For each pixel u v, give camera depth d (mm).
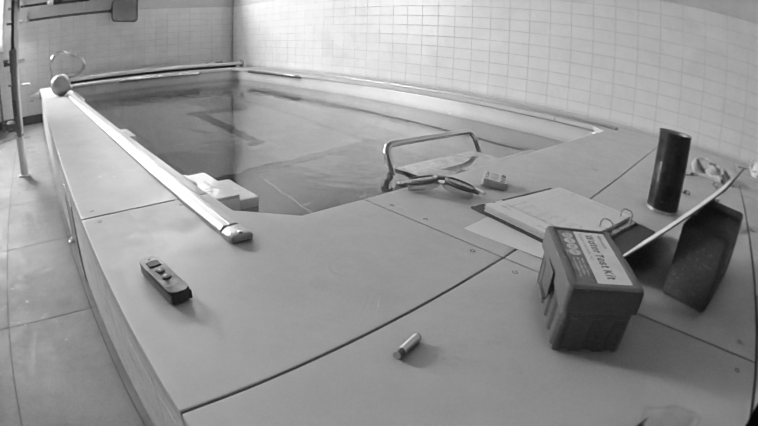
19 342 930
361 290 579
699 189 1036
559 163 1250
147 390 642
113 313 751
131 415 784
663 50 1800
